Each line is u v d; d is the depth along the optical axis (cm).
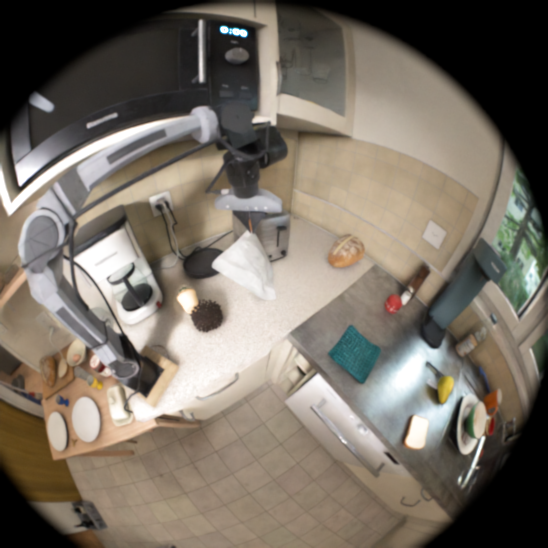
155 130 10.9
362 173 52.1
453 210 26.4
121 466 67.4
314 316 51.8
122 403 43.8
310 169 72.4
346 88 23.9
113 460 68.8
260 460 84.7
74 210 9.6
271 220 54.9
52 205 7.3
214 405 75.5
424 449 19.2
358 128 39.1
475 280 23.8
